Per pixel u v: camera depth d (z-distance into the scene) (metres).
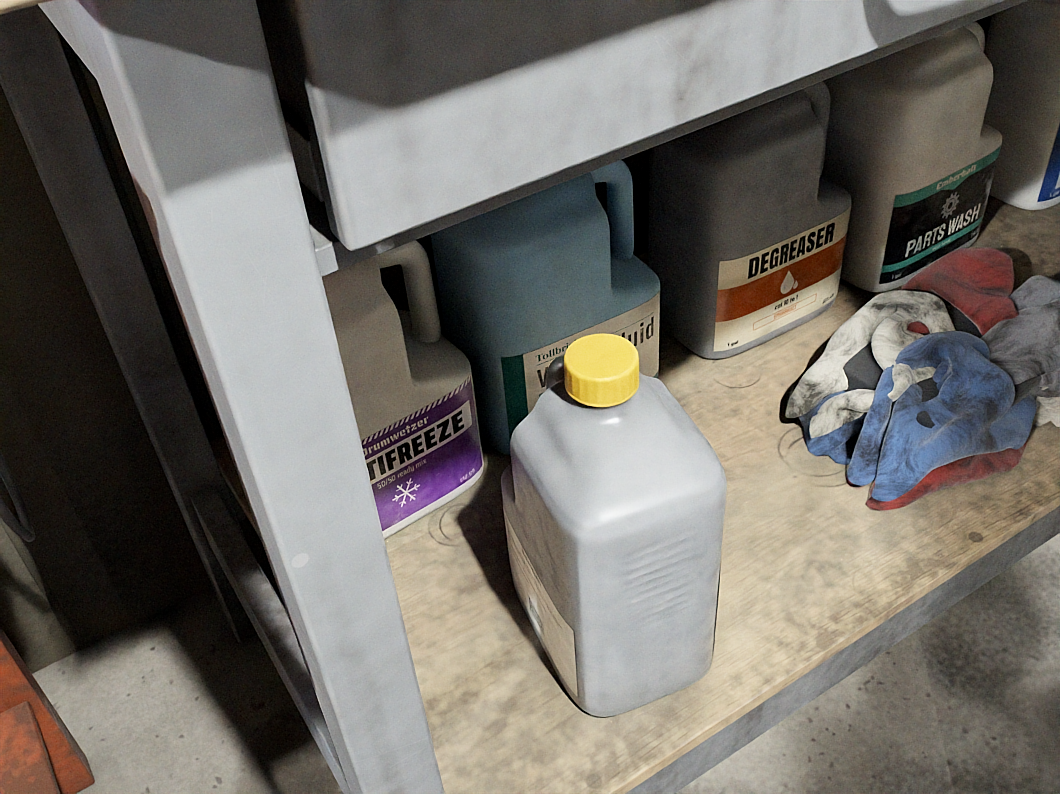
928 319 0.993
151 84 0.300
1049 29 1.106
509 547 0.828
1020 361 0.958
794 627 0.827
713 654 0.790
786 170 0.950
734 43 0.410
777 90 0.458
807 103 0.953
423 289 0.865
